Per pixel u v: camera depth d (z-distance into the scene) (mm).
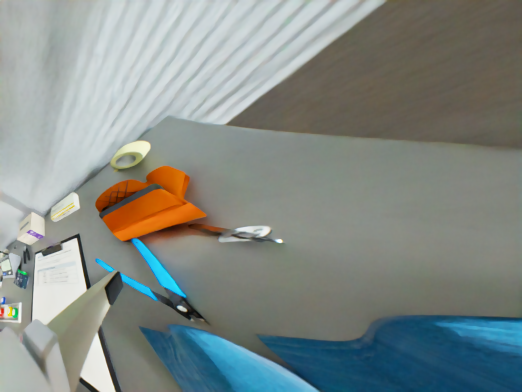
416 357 128
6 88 304
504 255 136
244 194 192
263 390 125
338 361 137
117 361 212
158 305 197
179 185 218
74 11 252
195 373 147
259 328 157
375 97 342
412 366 129
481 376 119
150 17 257
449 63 325
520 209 139
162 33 265
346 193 164
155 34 265
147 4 251
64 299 316
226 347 139
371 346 136
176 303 183
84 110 317
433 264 141
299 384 127
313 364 137
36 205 564
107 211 269
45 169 426
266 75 306
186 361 153
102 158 388
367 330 137
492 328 121
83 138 354
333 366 136
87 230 341
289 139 195
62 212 433
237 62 292
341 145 177
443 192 149
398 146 165
